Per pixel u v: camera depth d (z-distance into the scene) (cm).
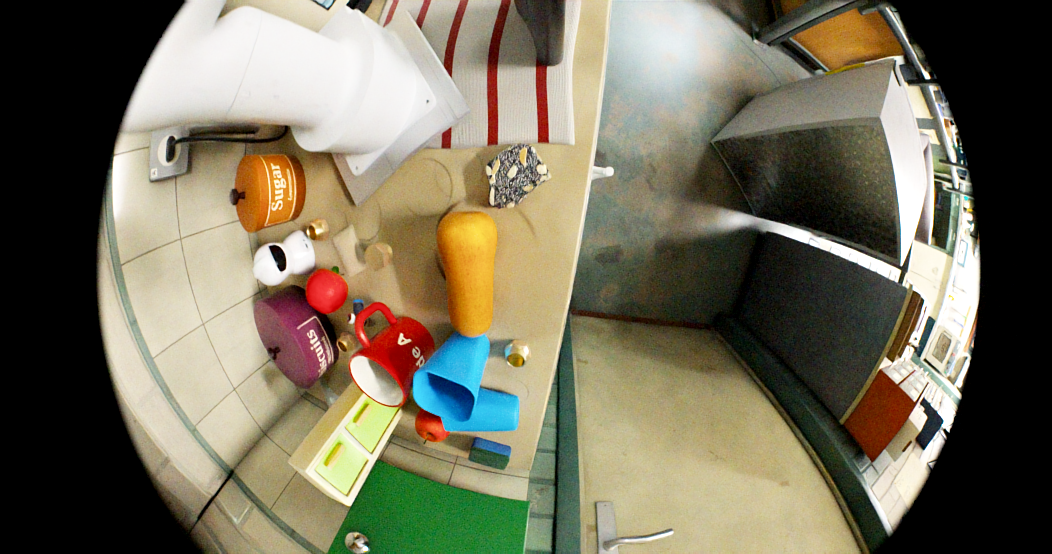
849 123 22.2
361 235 26.8
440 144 22.8
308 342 26.8
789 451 41.6
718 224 104.7
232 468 13.5
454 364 21.8
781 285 83.0
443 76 19.5
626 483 44.3
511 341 29.5
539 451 45.6
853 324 40.6
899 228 18.2
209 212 16.7
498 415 28.1
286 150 23.4
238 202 17.7
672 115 91.0
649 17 74.4
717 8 64.3
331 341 31.7
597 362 90.3
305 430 32.6
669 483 42.9
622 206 107.0
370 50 12.5
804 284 68.7
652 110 91.4
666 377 83.5
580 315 126.0
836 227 46.7
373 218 26.0
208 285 17.8
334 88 12.1
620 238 111.7
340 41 11.8
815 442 37.2
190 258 13.7
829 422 38.6
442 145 22.8
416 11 17.3
